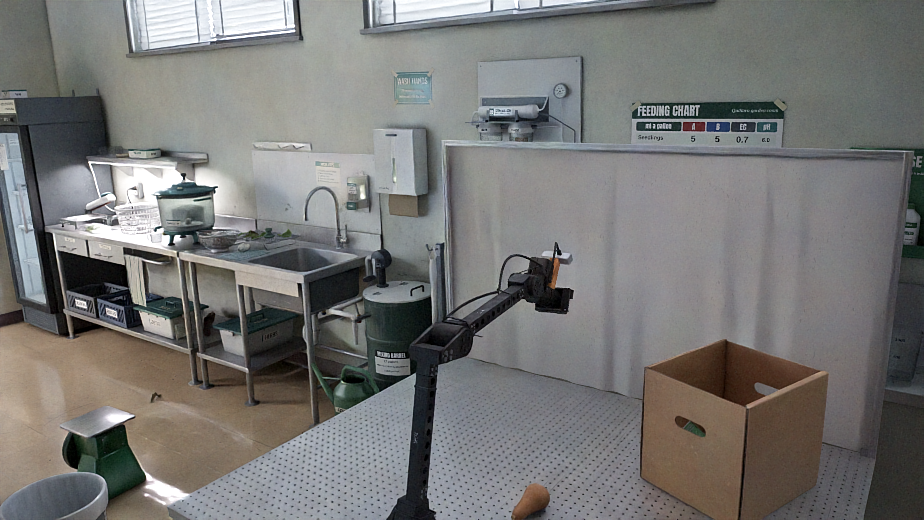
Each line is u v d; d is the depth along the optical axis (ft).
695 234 7.132
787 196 6.537
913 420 6.683
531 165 8.104
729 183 6.820
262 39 13.813
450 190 8.854
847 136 8.349
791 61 8.535
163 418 12.972
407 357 11.601
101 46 17.464
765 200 6.651
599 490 6.094
